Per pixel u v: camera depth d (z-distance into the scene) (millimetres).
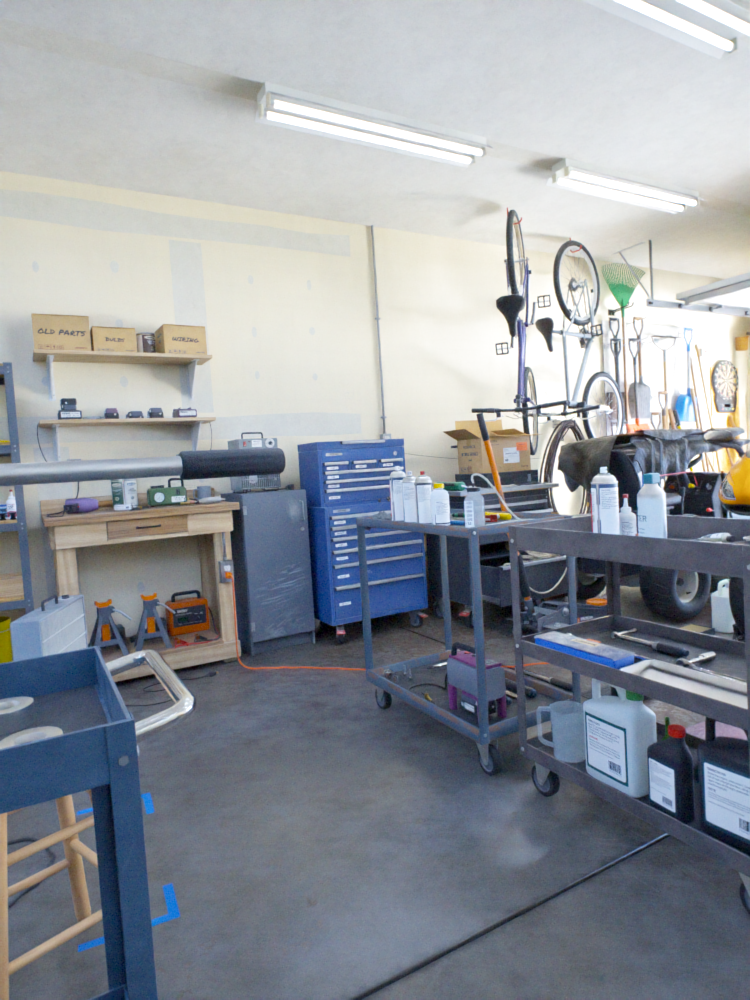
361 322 4467
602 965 1313
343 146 3351
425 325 4732
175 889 1638
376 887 1598
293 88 2814
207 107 2919
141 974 759
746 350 6739
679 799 1549
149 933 762
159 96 2812
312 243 4275
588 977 1285
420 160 3559
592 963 1319
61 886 1679
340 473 3857
